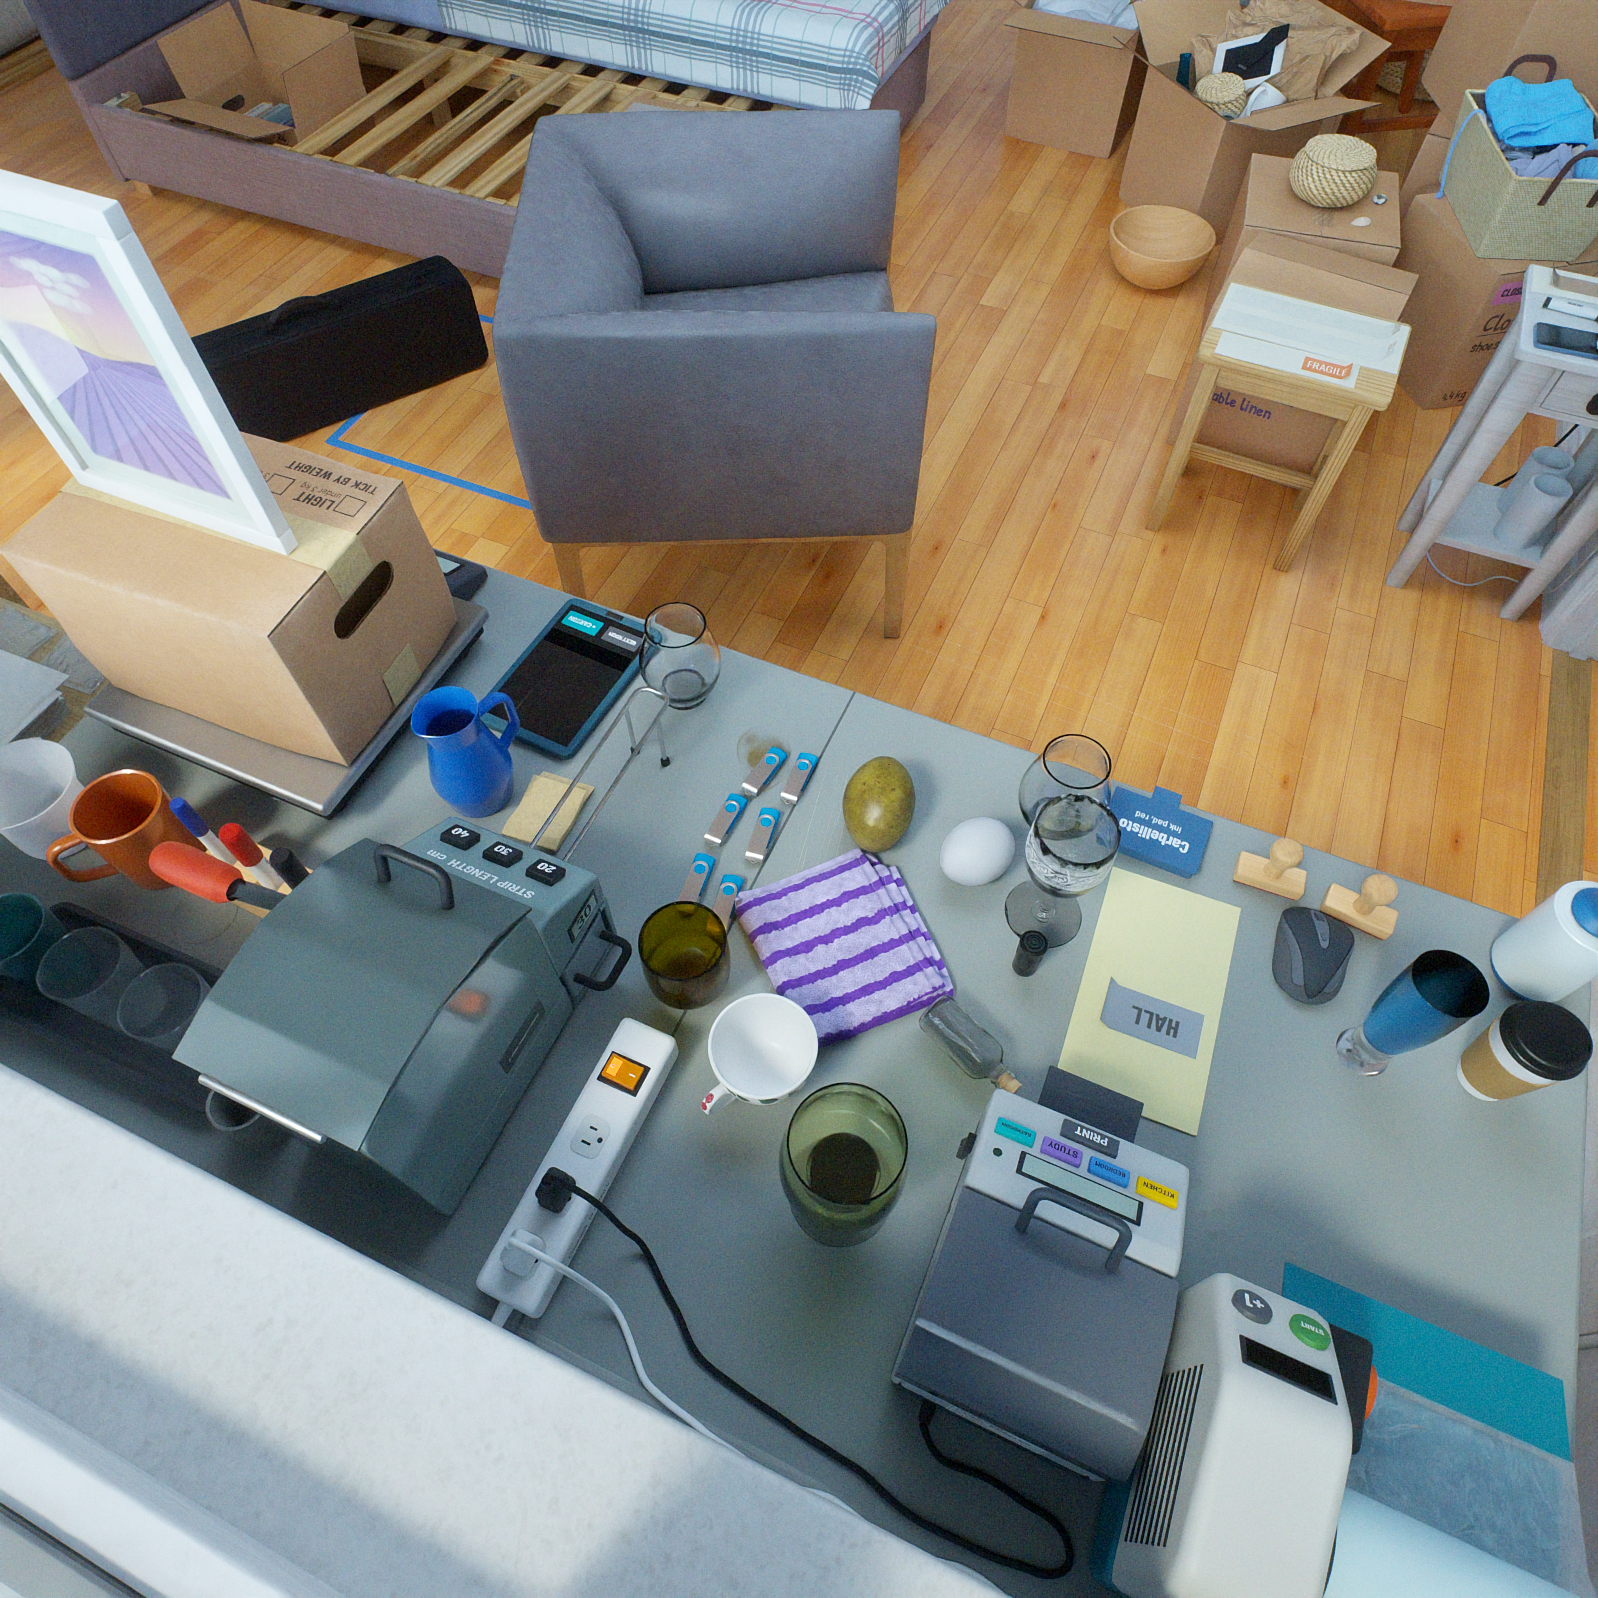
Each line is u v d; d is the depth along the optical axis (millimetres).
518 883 862
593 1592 534
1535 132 2331
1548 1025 849
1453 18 2694
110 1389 583
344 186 2846
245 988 724
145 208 3164
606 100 3099
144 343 787
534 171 1860
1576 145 2337
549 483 1836
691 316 1623
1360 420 2005
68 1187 642
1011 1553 746
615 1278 845
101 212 685
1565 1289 840
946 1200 877
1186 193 2935
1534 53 2486
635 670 1178
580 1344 819
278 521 911
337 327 2445
